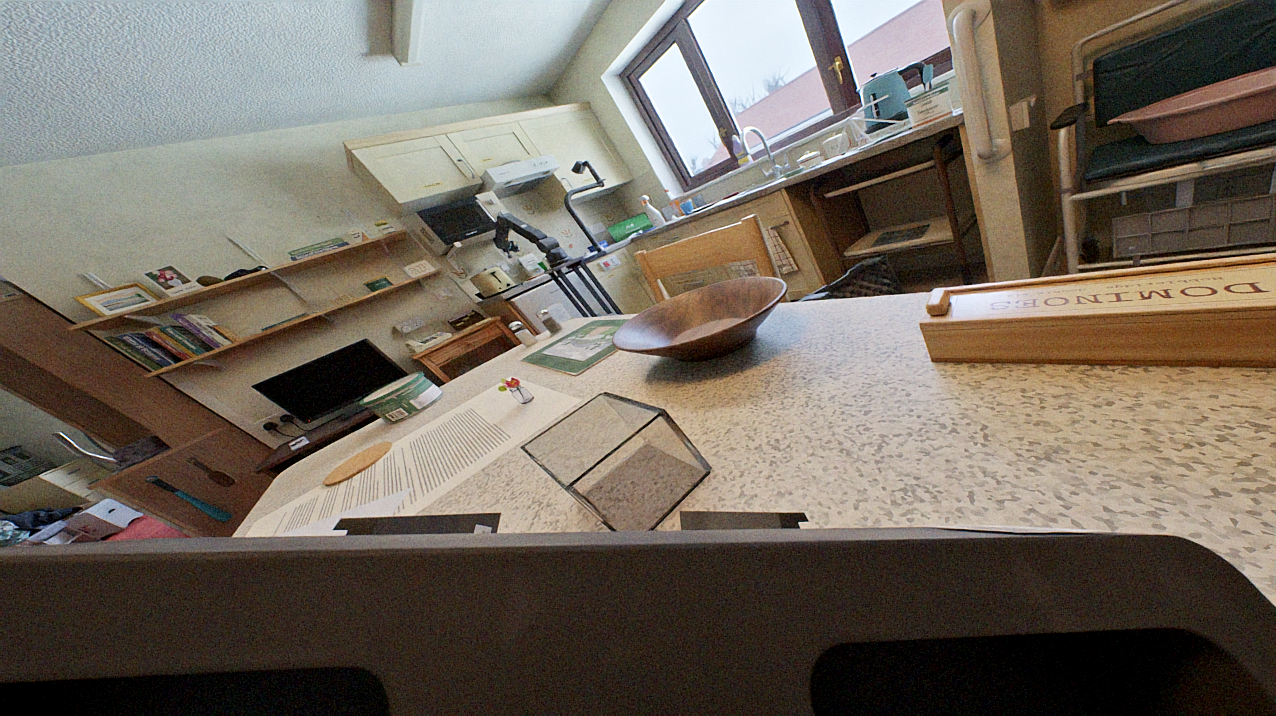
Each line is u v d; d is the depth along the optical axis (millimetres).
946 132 1469
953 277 1662
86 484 3713
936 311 245
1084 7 1085
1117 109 1113
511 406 522
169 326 1528
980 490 163
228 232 1747
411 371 2188
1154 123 904
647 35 2020
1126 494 141
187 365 1610
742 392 317
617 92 2364
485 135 2113
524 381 616
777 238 1662
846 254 1611
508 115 2165
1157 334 178
